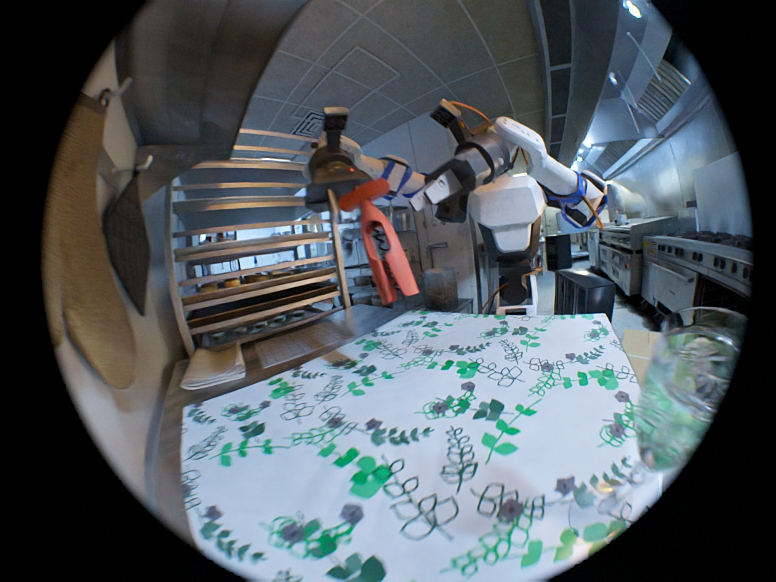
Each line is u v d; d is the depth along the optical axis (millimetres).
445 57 1259
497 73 1409
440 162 2265
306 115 1860
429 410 227
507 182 590
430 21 845
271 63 972
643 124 879
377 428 202
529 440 130
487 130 357
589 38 387
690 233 475
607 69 432
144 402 100
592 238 2938
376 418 222
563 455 90
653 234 1080
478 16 741
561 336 309
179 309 354
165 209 329
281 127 1958
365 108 2022
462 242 2249
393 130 2617
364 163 515
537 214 553
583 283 1318
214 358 343
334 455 154
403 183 646
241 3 76
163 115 179
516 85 1551
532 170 338
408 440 177
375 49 1126
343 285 839
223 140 394
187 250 413
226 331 762
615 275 1879
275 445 154
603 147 2248
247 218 766
